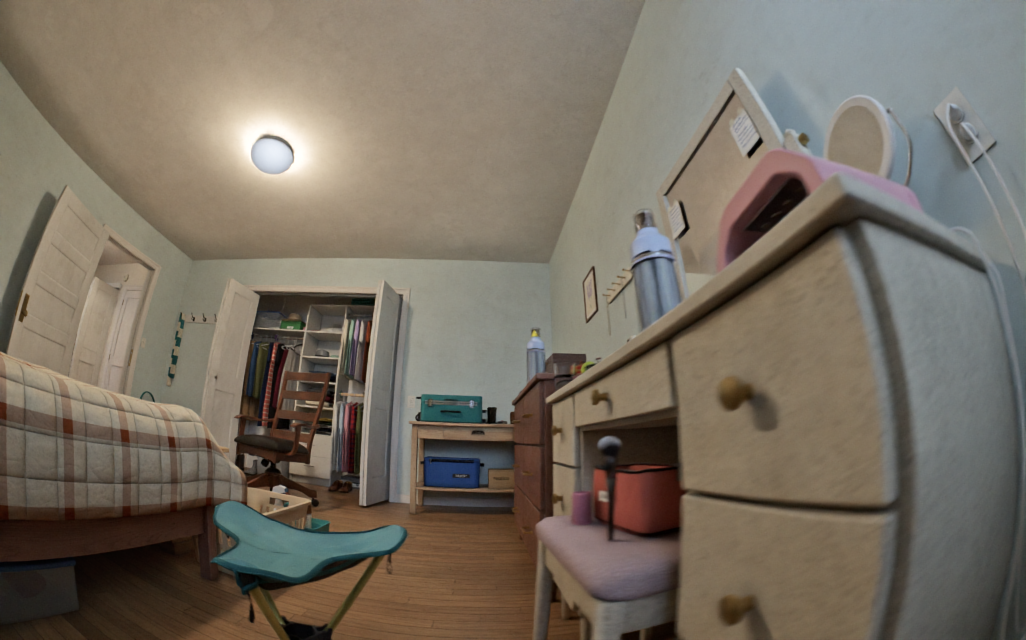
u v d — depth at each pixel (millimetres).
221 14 1085
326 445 3369
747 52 704
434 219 3088
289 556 412
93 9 609
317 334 3893
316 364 4032
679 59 1070
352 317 4117
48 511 240
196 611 530
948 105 196
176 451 725
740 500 272
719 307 327
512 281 3757
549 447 1219
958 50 148
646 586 344
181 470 723
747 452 262
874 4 273
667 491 486
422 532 1967
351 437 3338
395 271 3699
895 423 133
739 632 199
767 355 252
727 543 260
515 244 3496
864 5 297
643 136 1467
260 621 620
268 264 3616
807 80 527
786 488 206
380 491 2812
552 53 1597
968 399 128
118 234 2238
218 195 2496
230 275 3529
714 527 286
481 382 3368
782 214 322
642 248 634
